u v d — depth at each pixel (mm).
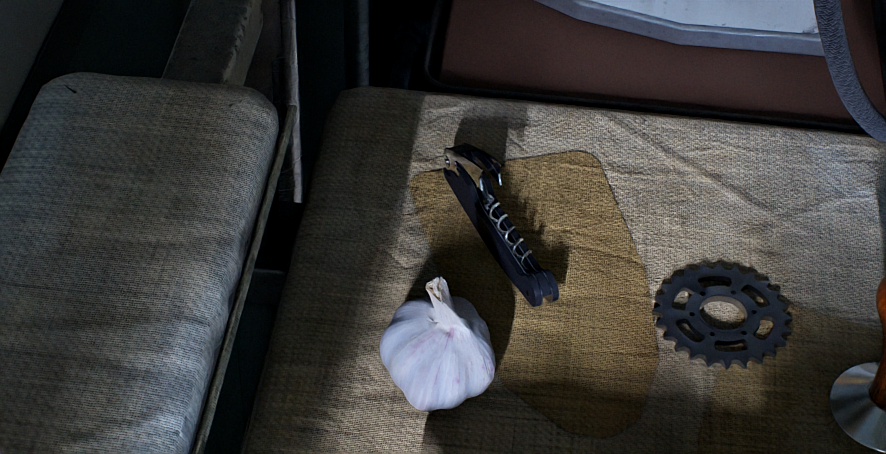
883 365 757
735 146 938
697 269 866
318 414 788
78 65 900
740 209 900
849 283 860
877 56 1035
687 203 903
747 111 991
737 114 978
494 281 854
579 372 810
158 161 660
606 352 820
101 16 935
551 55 1026
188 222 634
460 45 1032
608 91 1001
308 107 1764
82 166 657
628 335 828
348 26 1693
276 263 946
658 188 911
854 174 923
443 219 887
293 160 1125
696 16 1025
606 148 935
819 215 898
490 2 1066
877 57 1034
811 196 909
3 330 592
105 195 645
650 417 791
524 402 796
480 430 783
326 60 1864
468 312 782
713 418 789
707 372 813
